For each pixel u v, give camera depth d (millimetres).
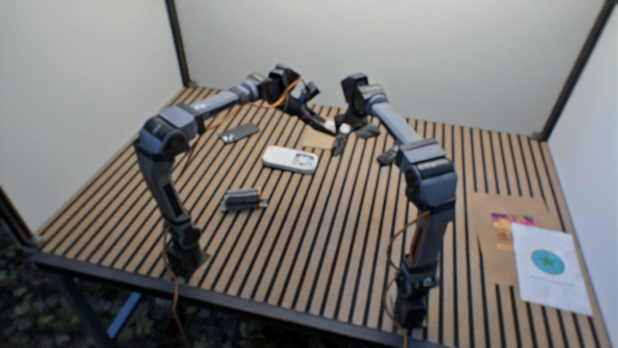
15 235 1104
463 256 1157
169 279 1071
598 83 1270
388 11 1438
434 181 762
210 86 1824
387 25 1470
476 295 1063
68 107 1215
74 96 1230
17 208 1107
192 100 1746
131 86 1479
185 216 982
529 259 1154
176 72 1755
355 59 1581
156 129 836
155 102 1642
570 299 1061
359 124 1095
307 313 1013
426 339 968
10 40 1005
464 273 1113
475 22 1395
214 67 1755
